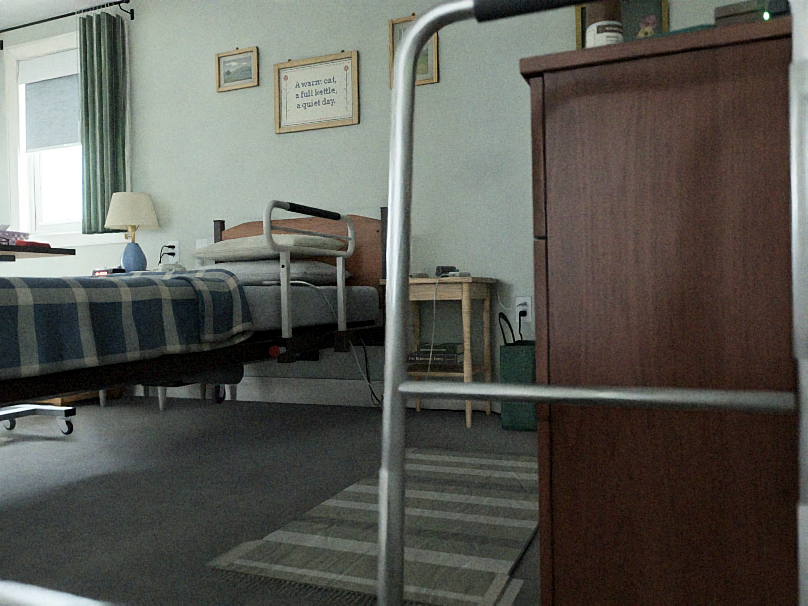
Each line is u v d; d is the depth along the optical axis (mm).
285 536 1477
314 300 2488
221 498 1789
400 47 721
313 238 2856
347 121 3215
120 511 1697
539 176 935
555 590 936
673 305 870
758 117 829
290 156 3363
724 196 845
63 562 1373
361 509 1652
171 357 1775
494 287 2976
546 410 937
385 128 3162
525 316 2918
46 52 3980
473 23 2989
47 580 1286
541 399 673
